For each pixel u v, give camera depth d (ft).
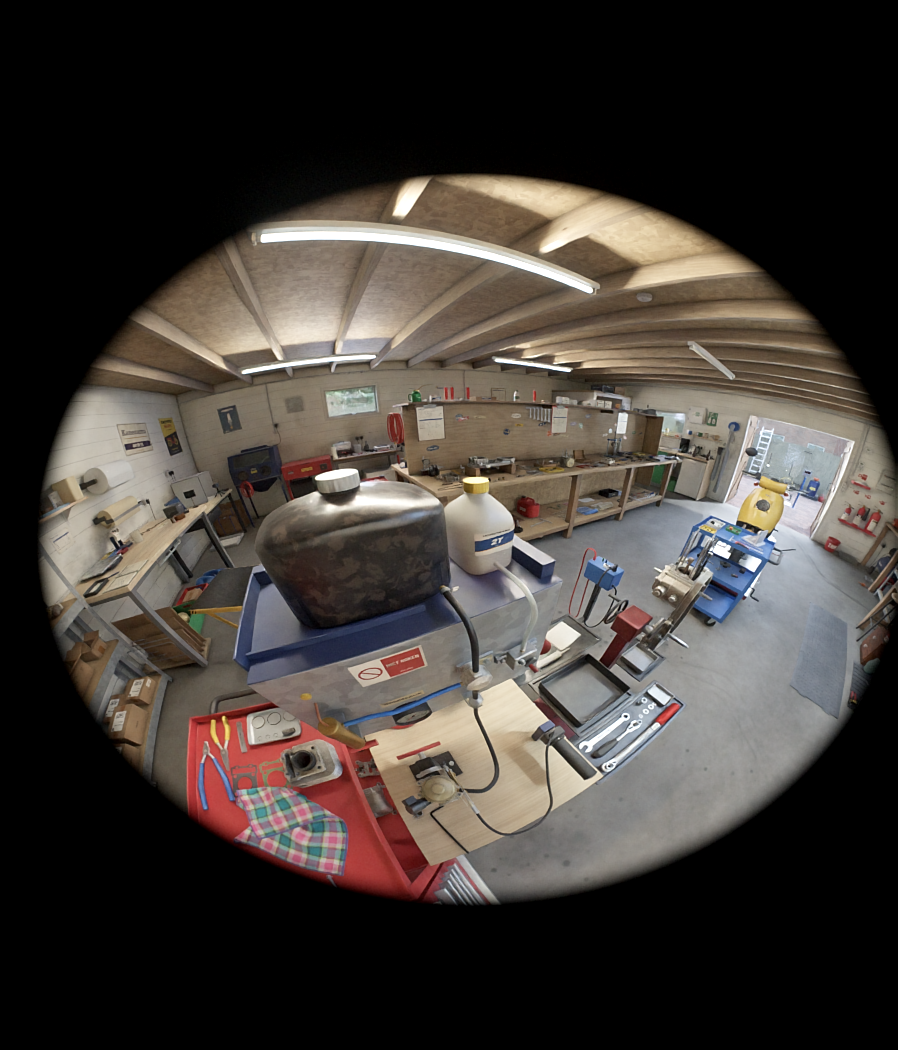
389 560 0.919
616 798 2.288
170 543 4.360
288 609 1.055
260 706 1.588
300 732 1.462
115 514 3.771
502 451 8.624
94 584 2.515
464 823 1.044
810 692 2.720
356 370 11.202
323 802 1.013
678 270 1.941
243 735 1.350
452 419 7.257
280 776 1.122
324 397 11.480
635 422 11.104
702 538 5.907
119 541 3.916
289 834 0.718
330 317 4.754
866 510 5.633
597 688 2.616
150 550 3.868
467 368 13.725
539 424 8.711
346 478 0.875
